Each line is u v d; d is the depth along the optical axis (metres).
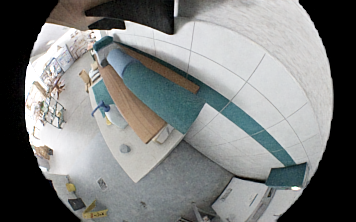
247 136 0.312
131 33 0.396
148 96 0.220
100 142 1.165
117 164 1.014
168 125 0.420
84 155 0.888
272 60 0.107
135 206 0.585
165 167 1.110
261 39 0.106
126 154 0.473
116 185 0.767
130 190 0.779
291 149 0.112
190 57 0.280
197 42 0.223
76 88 1.893
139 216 0.442
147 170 0.432
